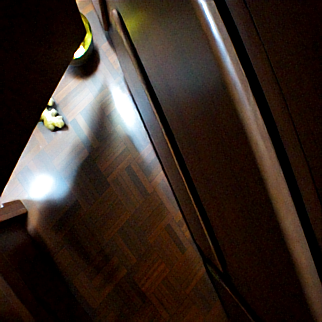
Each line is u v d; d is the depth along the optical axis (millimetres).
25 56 222
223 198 176
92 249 458
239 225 165
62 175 450
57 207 444
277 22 74
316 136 78
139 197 491
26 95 254
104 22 413
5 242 350
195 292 514
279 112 92
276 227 111
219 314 528
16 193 423
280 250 116
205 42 104
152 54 196
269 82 91
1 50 188
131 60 305
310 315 111
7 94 220
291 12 67
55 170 447
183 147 233
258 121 98
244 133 105
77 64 429
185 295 507
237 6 89
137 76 311
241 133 108
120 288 468
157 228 498
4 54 193
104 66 487
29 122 285
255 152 103
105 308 457
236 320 384
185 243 514
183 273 508
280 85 85
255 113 98
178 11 115
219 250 323
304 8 62
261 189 111
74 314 404
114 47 495
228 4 94
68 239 446
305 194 97
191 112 165
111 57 492
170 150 312
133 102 500
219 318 527
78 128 464
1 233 354
